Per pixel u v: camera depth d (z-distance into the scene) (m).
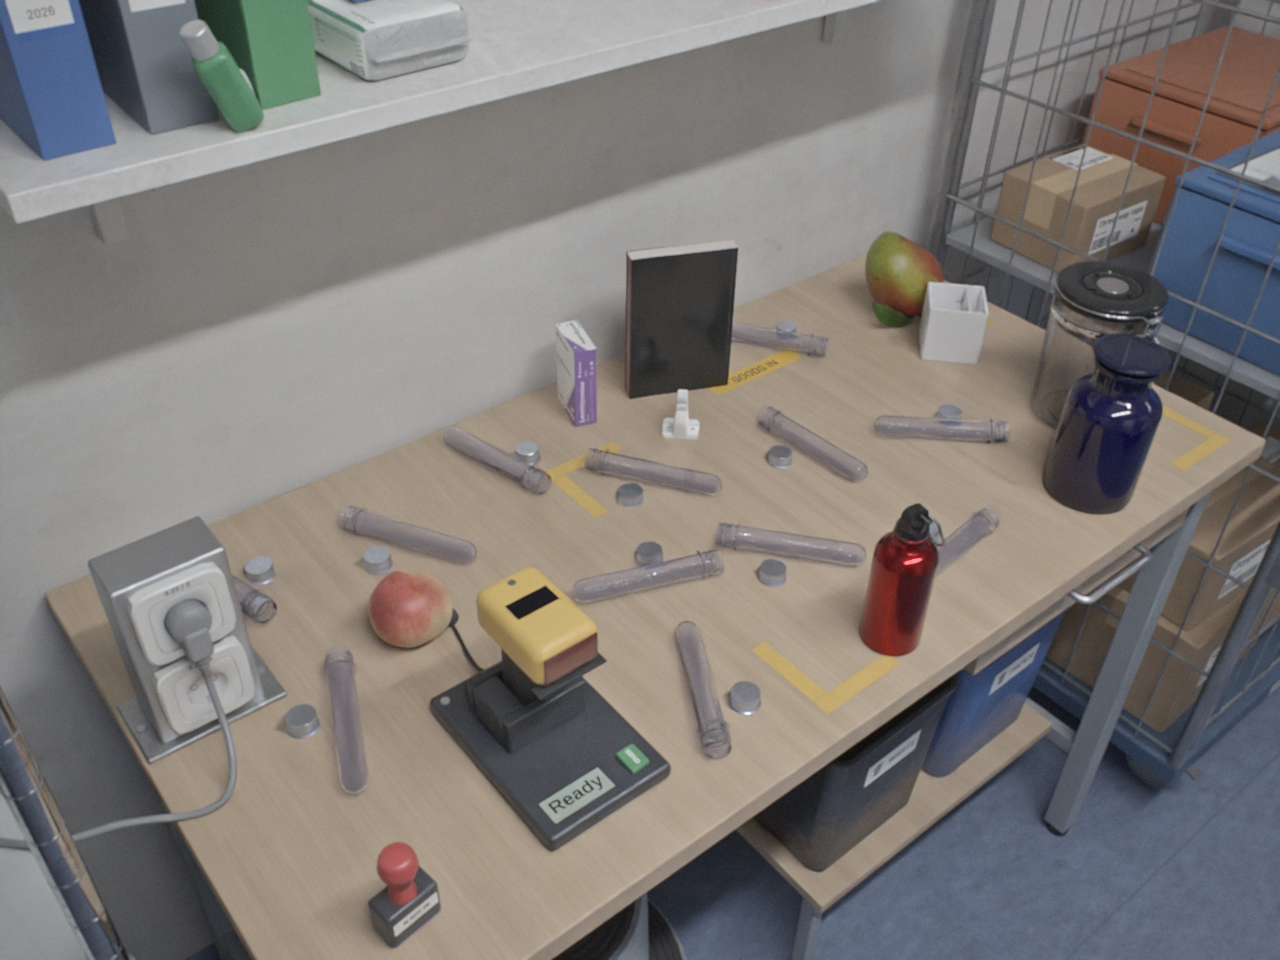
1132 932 1.929
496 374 1.565
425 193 1.353
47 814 0.773
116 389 1.233
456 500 1.421
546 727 1.111
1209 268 1.602
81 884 0.824
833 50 1.663
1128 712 2.074
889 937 1.915
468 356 1.518
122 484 1.294
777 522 1.398
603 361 1.684
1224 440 1.541
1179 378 2.318
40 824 0.772
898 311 1.732
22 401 1.176
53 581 1.300
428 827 1.058
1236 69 1.969
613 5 1.193
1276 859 2.042
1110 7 2.051
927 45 1.789
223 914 1.640
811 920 1.753
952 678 1.663
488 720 1.107
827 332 1.740
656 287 1.498
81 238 1.132
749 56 1.567
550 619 1.016
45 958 0.912
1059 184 1.827
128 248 1.166
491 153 1.383
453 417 1.555
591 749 1.104
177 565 1.030
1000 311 1.796
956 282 2.071
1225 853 2.049
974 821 2.093
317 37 1.037
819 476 1.469
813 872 1.734
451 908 0.995
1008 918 1.945
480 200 1.407
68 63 0.850
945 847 2.050
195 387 1.291
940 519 1.407
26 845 0.981
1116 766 2.193
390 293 1.392
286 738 1.134
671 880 1.991
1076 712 2.107
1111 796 2.140
